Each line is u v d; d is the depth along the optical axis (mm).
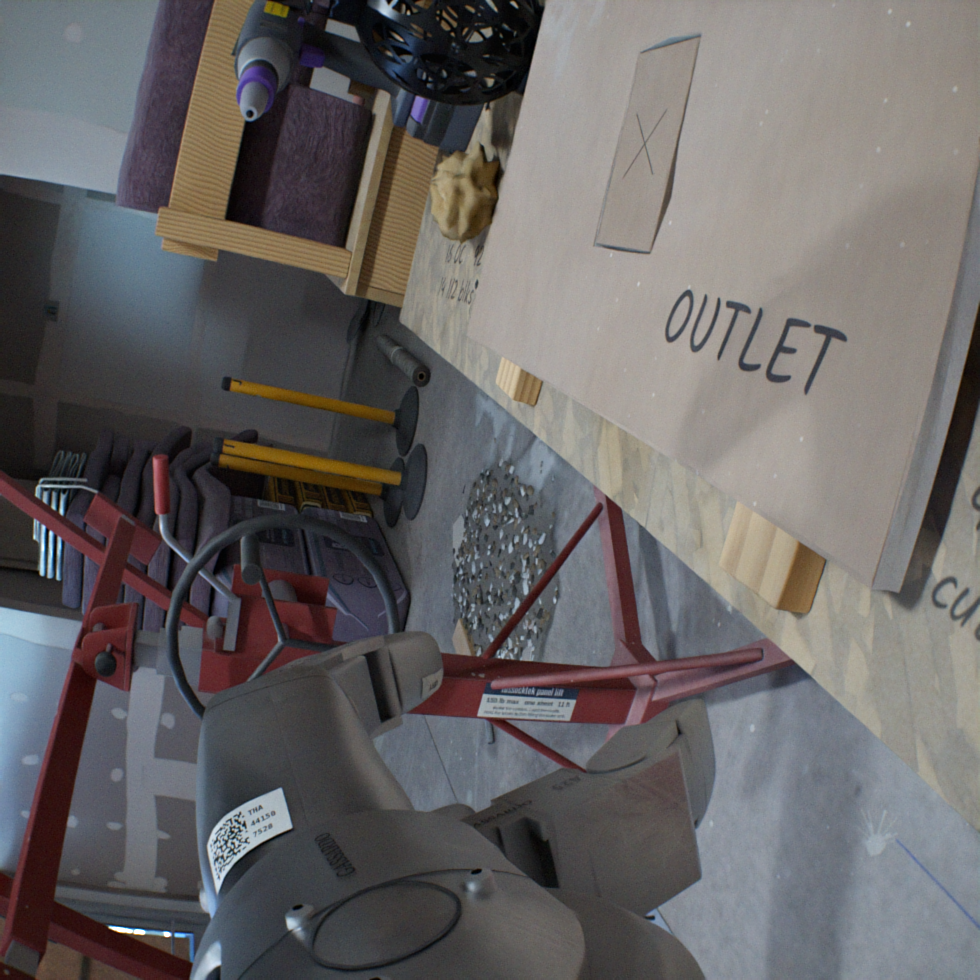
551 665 1367
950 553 201
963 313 178
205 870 112
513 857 128
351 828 91
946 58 174
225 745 126
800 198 235
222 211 1022
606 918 71
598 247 371
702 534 321
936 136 179
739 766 1337
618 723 1387
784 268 240
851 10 211
